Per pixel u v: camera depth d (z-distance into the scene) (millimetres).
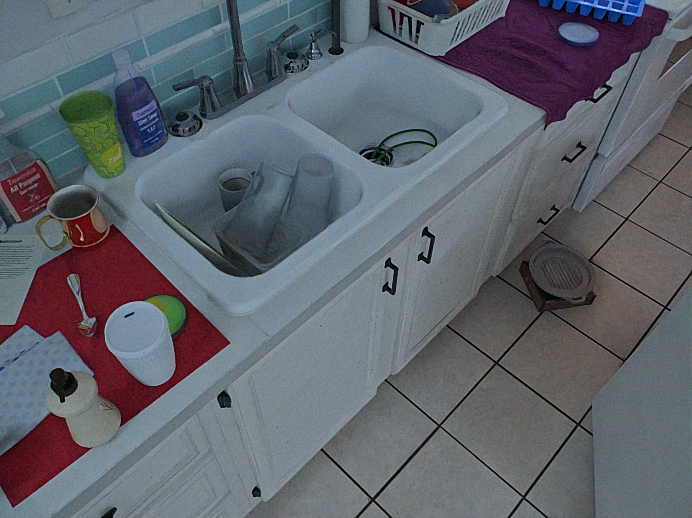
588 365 2010
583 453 1815
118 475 894
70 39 1108
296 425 1452
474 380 1969
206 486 1235
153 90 1310
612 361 2021
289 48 1553
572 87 1478
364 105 1672
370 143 1603
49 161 1220
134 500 1045
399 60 1560
